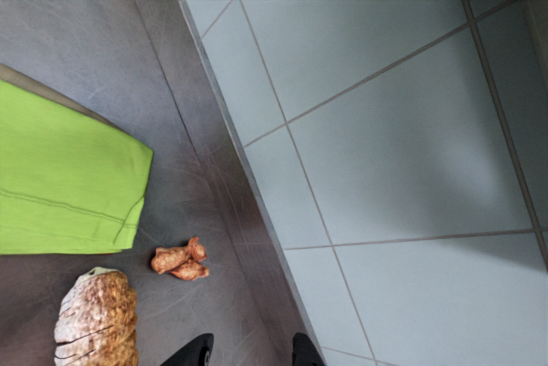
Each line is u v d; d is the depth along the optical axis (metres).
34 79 0.171
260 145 0.250
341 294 0.240
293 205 0.246
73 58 0.213
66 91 0.201
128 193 0.196
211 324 0.252
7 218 0.138
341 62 0.179
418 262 0.186
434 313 0.189
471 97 0.141
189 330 0.230
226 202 0.291
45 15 0.204
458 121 0.147
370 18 0.160
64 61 0.206
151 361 0.196
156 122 0.266
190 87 0.271
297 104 0.211
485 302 0.166
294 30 0.194
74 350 0.132
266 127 0.239
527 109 0.128
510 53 0.127
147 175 0.212
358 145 0.188
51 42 0.202
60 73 0.201
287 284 0.265
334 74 0.184
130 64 0.260
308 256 0.253
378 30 0.159
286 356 0.305
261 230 0.266
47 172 0.157
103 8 0.252
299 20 0.189
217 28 0.241
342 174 0.204
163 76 0.294
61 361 0.131
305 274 0.263
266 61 0.218
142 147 0.215
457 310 0.178
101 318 0.142
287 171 0.238
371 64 0.167
